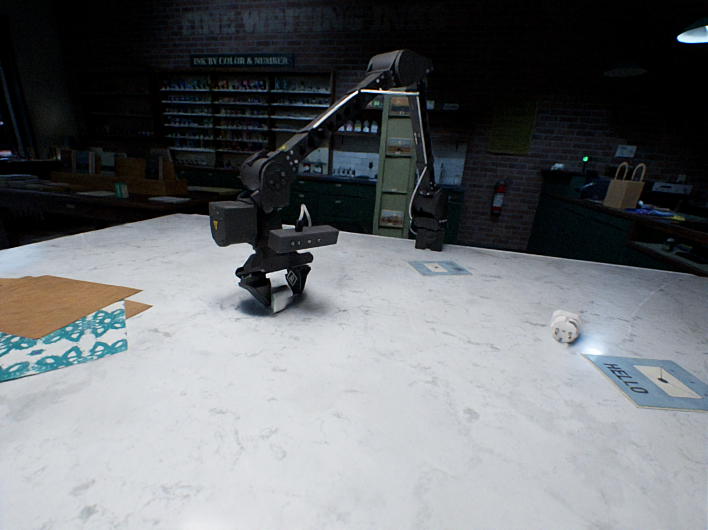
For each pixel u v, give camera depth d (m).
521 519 0.247
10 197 2.216
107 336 0.442
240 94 4.115
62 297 0.536
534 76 3.354
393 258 0.885
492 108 3.542
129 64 4.368
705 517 0.254
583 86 3.283
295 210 3.863
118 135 4.537
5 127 4.375
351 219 3.729
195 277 0.669
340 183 3.620
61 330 0.446
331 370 0.409
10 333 0.428
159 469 0.267
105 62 4.439
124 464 0.269
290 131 3.981
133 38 4.234
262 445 0.297
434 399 0.370
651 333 0.557
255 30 3.850
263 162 0.492
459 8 3.312
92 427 0.302
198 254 0.812
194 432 0.305
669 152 3.290
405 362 0.435
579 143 3.458
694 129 3.179
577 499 0.265
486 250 1.033
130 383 0.362
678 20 2.938
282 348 0.447
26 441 0.282
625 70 2.831
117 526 0.224
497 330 0.535
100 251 0.786
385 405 0.356
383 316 0.557
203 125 4.222
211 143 4.360
